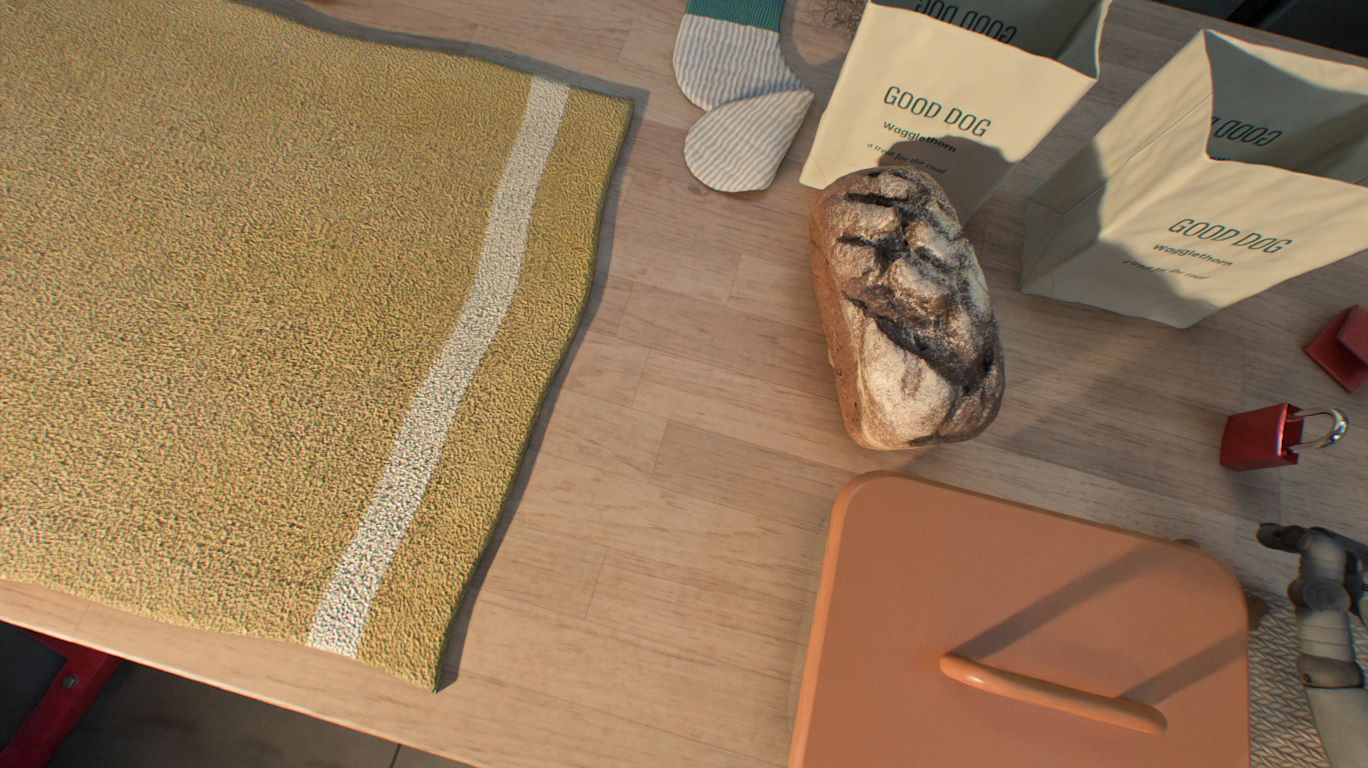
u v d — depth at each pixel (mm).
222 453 361
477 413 376
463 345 388
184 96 429
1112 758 263
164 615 334
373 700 332
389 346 386
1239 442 388
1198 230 332
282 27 448
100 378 370
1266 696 354
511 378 383
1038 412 401
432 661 335
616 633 349
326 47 445
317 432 368
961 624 275
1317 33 1446
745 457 382
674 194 433
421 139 430
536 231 414
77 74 429
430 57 448
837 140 392
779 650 351
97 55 434
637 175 435
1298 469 400
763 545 367
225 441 364
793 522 372
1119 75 486
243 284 392
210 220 403
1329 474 400
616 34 470
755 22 473
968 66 311
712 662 347
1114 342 419
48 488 351
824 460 384
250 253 398
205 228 401
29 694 1061
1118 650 276
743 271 418
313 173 417
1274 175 285
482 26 465
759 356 401
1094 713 240
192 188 409
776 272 420
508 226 414
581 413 384
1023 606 279
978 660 271
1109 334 420
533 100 443
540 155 431
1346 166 332
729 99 452
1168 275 379
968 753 260
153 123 422
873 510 288
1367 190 282
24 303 381
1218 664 276
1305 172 357
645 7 479
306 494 357
